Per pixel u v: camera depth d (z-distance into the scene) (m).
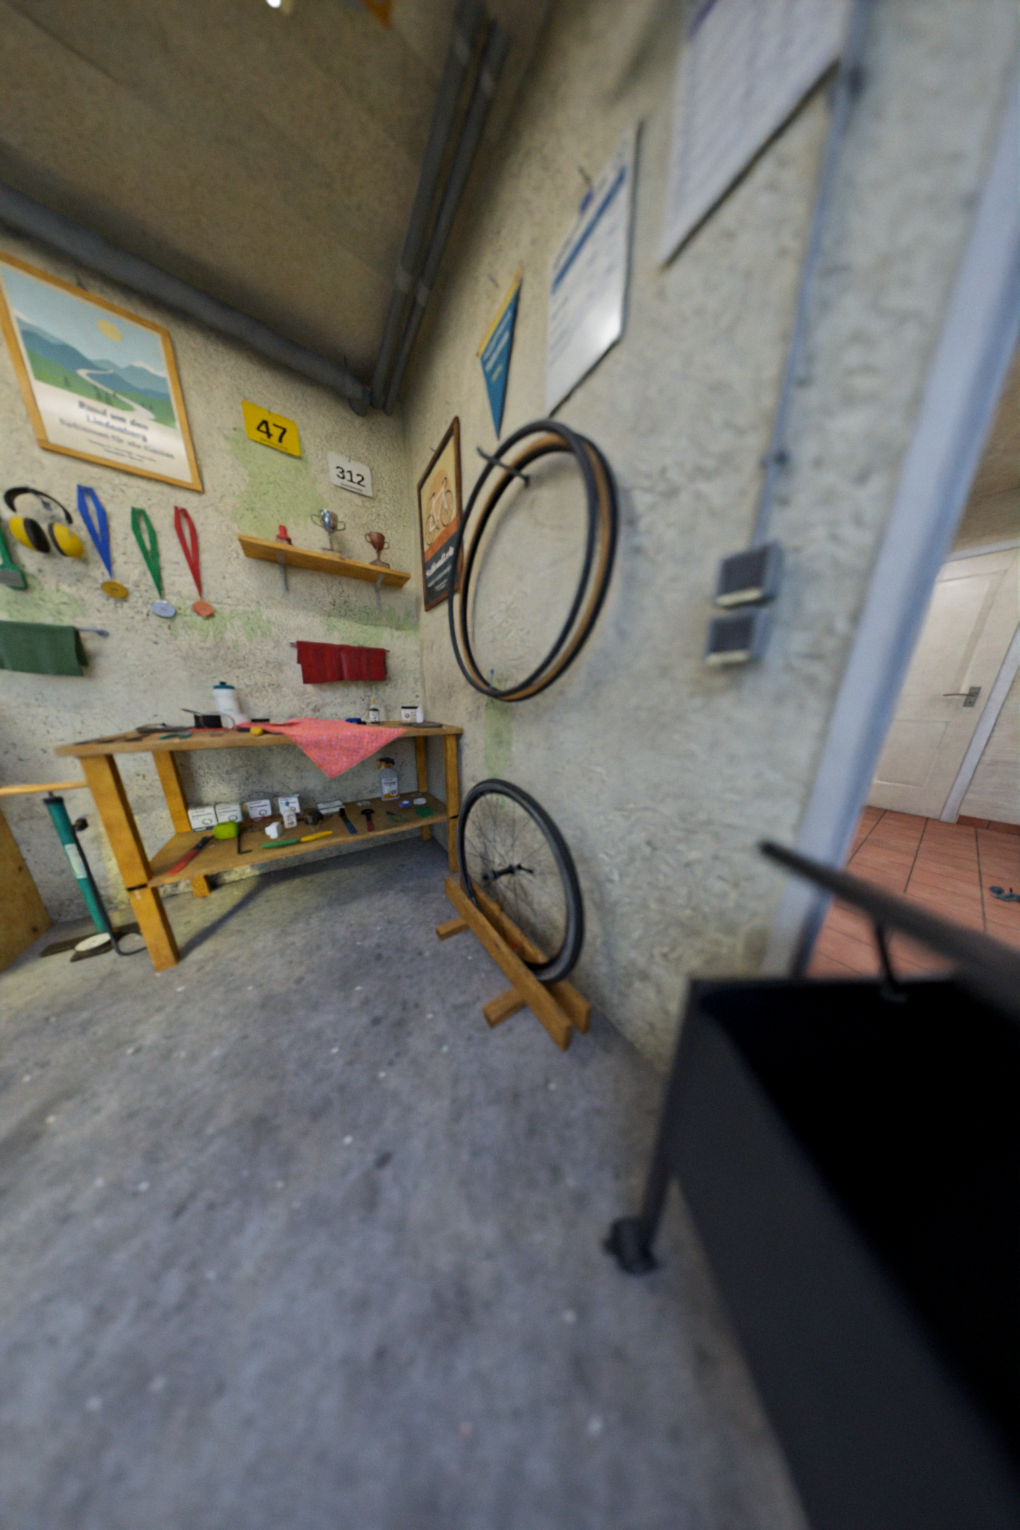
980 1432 0.141
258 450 1.180
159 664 1.157
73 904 1.168
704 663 0.517
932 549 0.364
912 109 0.300
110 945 1.039
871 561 0.359
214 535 1.164
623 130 0.510
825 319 0.362
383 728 1.180
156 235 0.891
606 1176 0.552
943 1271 0.314
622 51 0.496
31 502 0.940
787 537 0.414
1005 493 1.880
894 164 0.311
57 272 0.884
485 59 0.613
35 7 0.597
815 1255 0.208
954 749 2.151
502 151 0.728
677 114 0.440
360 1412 0.368
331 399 1.263
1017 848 1.817
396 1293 0.442
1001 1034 0.381
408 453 1.427
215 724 1.152
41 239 0.827
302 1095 0.661
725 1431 0.360
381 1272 0.458
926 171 0.297
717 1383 0.385
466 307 0.922
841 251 0.346
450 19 0.605
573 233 0.595
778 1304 0.236
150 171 0.783
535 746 0.933
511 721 1.023
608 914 0.779
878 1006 0.364
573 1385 0.383
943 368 0.303
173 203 0.833
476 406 0.946
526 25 0.479
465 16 0.571
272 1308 0.430
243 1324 0.419
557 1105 0.648
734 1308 0.280
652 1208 0.427
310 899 1.304
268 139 0.736
